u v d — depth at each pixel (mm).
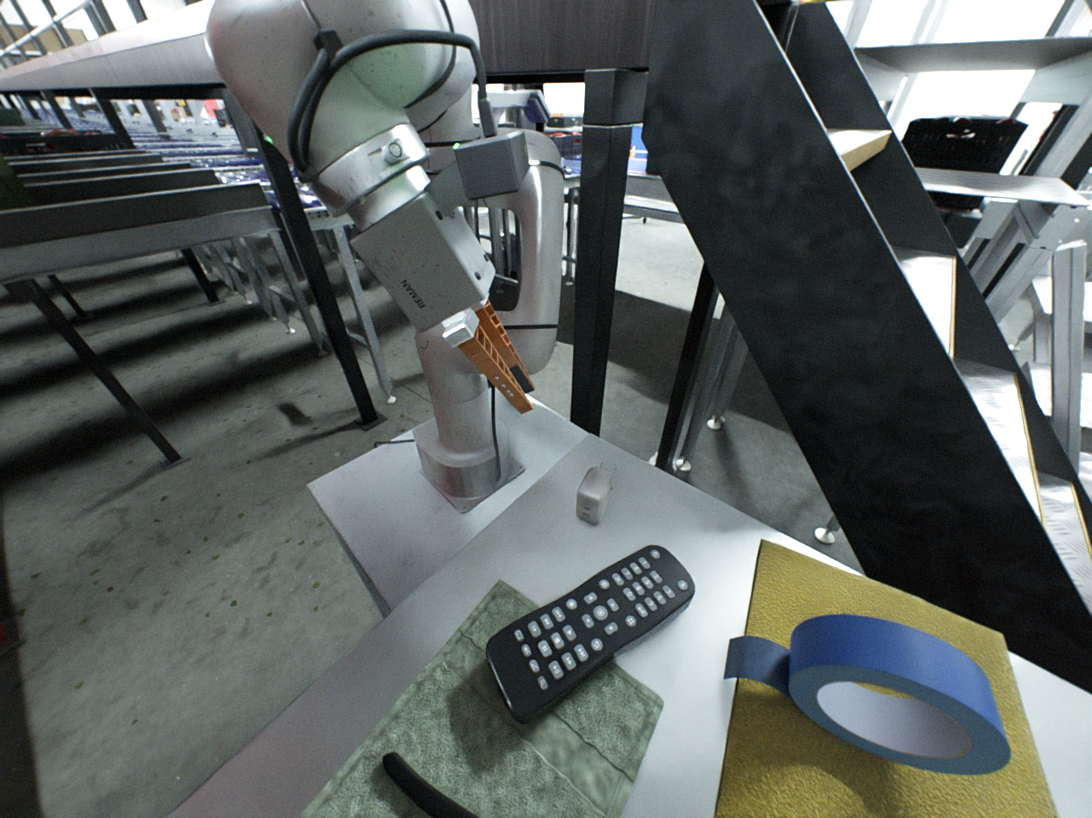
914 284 692
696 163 523
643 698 317
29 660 1132
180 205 1208
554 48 573
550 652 317
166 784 930
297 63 199
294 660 1135
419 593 388
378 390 2175
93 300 3102
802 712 312
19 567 1354
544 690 298
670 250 4181
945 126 1724
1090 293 953
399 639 355
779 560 413
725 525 451
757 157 478
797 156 454
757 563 413
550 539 435
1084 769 288
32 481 1654
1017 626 544
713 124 490
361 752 290
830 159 437
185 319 2848
